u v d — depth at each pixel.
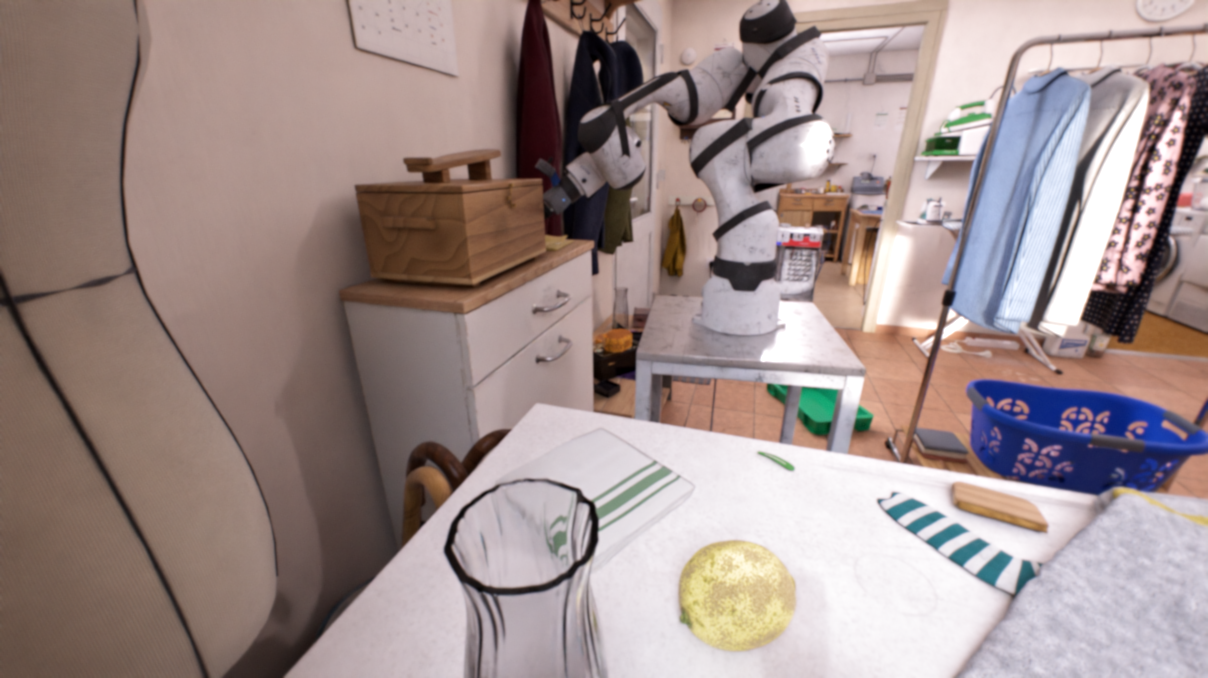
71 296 0.254
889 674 0.331
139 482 0.266
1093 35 1.293
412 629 0.366
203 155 0.591
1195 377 2.717
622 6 2.089
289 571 0.775
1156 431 1.620
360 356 0.830
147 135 0.535
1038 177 1.264
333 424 0.829
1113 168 1.194
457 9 1.032
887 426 2.236
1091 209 1.236
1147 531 0.414
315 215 0.751
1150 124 1.223
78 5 0.231
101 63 0.250
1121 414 1.713
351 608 0.383
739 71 0.986
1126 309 1.370
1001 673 0.316
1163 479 1.497
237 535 0.316
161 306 0.565
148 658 0.265
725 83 0.991
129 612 0.256
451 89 1.042
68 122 0.240
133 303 0.291
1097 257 1.272
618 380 1.689
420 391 0.812
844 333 3.451
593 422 0.656
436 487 0.532
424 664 0.340
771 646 0.351
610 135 0.938
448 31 1.002
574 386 1.259
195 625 0.286
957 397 2.506
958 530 0.452
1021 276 1.337
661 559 0.429
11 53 0.211
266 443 0.712
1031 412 1.803
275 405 0.720
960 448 1.749
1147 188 1.207
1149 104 1.247
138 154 0.529
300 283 0.739
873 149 5.678
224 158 0.615
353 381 0.862
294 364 0.744
